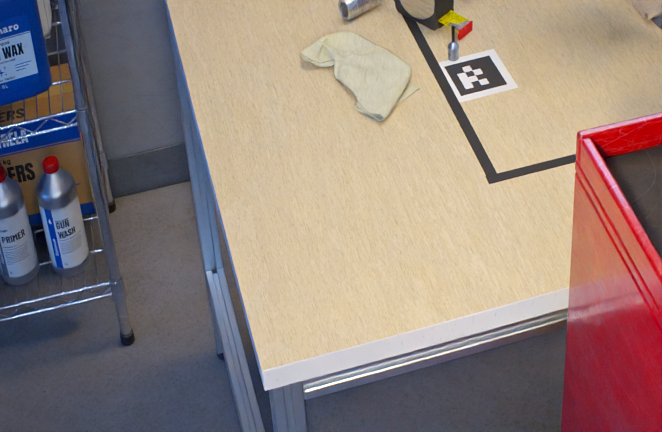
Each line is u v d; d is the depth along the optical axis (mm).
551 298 1533
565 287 1531
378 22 1974
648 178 1251
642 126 1271
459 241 1604
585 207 1278
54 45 2900
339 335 1503
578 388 1398
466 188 1676
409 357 1546
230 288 2893
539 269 1557
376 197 1676
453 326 1514
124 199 3147
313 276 1578
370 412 2601
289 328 1517
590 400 1362
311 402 2632
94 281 2942
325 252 1608
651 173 1256
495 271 1560
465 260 1578
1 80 2460
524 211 1635
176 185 3171
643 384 1193
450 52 1877
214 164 1751
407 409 2600
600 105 1784
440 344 1538
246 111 1833
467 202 1656
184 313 2846
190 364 2733
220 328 2477
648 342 1163
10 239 2645
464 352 1556
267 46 1949
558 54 1880
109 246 2641
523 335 1568
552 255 1573
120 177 3124
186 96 2374
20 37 2427
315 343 1496
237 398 2344
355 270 1580
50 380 2725
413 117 1794
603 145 1271
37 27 2442
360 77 1850
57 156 2769
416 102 1818
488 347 1562
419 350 1534
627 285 1194
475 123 1774
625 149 1281
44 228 2673
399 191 1681
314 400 2636
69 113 2467
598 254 1262
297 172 1725
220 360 2735
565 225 1610
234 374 2388
